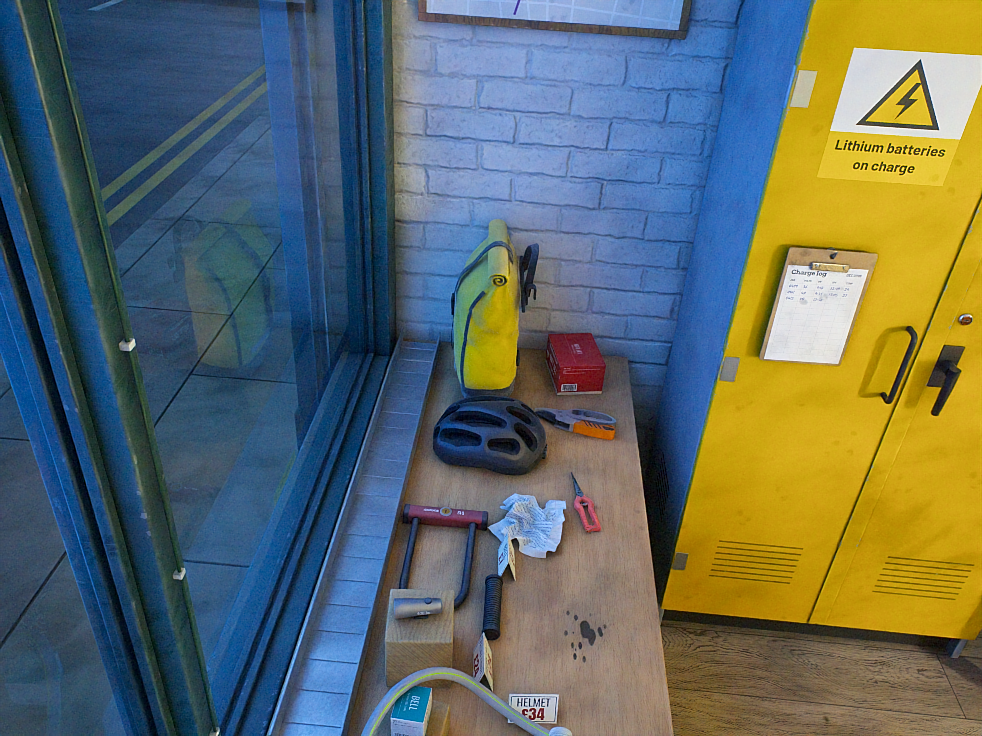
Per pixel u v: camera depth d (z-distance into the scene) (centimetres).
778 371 169.7
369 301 212.1
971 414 172.0
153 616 91.6
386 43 181.0
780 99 143.8
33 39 58.2
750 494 188.5
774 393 172.8
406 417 199.4
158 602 90.2
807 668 211.3
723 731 195.1
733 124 176.7
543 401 208.8
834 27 133.2
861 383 169.8
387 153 193.3
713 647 215.1
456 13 182.2
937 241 151.8
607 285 217.7
